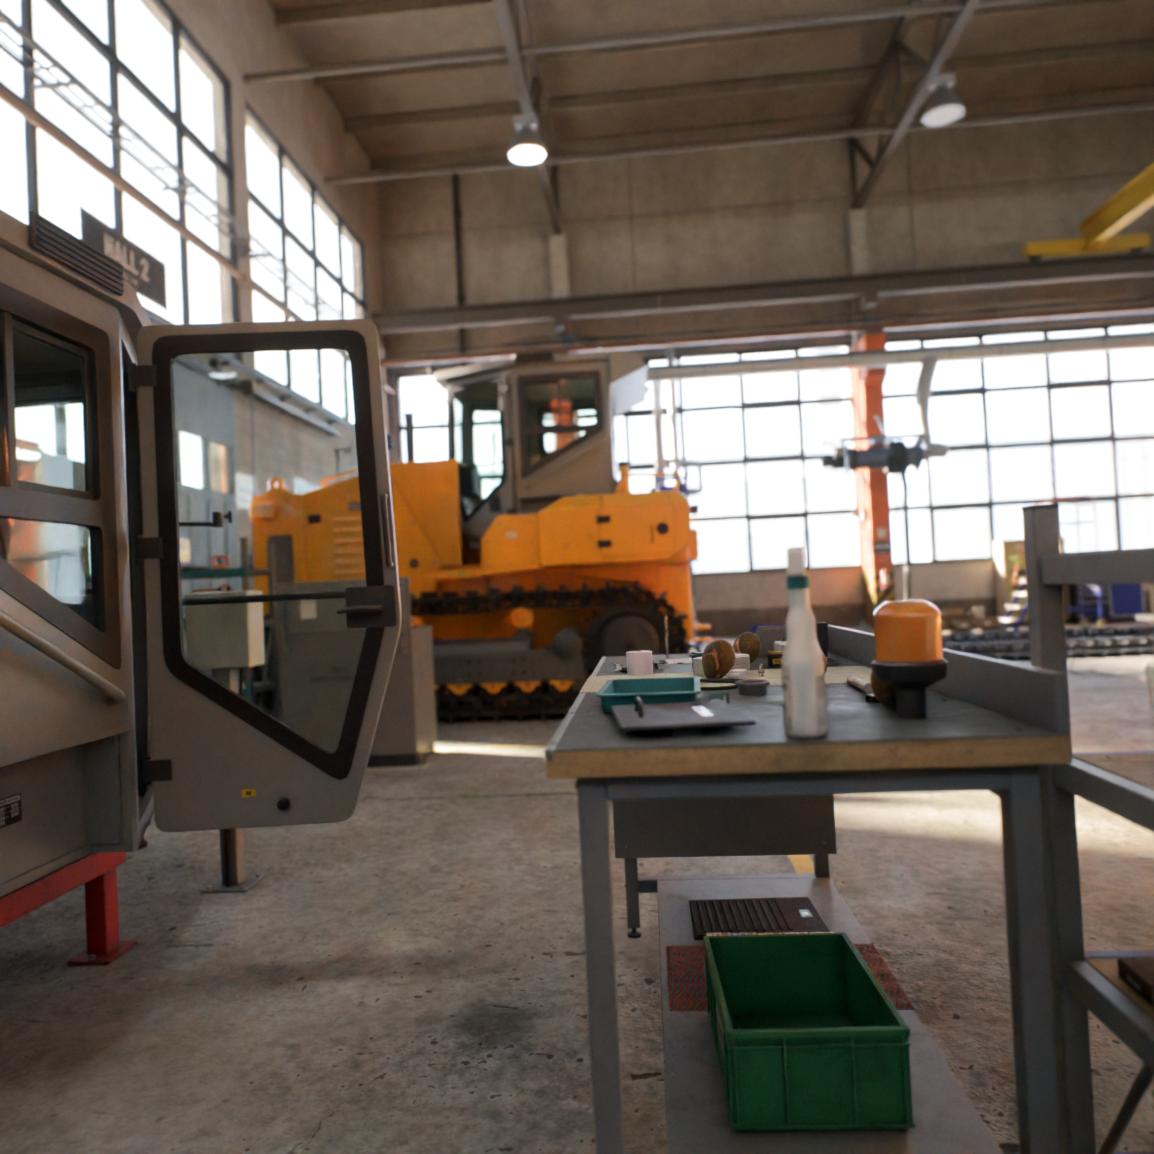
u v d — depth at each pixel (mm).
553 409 9260
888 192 17352
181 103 10328
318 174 14728
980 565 17075
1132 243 16010
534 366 7863
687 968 2060
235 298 11526
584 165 17916
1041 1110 1158
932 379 15788
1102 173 16988
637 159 17818
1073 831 1359
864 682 1629
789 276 17501
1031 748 1138
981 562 17040
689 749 1178
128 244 9027
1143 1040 1142
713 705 1416
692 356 17637
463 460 8942
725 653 1922
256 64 12440
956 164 17242
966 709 1376
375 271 17741
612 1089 1210
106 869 2741
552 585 7955
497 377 7907
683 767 1178
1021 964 1163
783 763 1166
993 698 1340
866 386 16555
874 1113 1426
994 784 1170
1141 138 16933
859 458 15718
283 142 13284
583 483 7806
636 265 17784
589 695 1790
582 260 17887
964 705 1418
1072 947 1357
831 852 2207
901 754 1153
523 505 7947
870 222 17374
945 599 17124
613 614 7471
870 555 16627
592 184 17894
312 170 14456
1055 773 1356
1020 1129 1188
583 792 1220
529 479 7851
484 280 18066
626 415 17738
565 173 17949
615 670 2249
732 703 1571
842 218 17425
